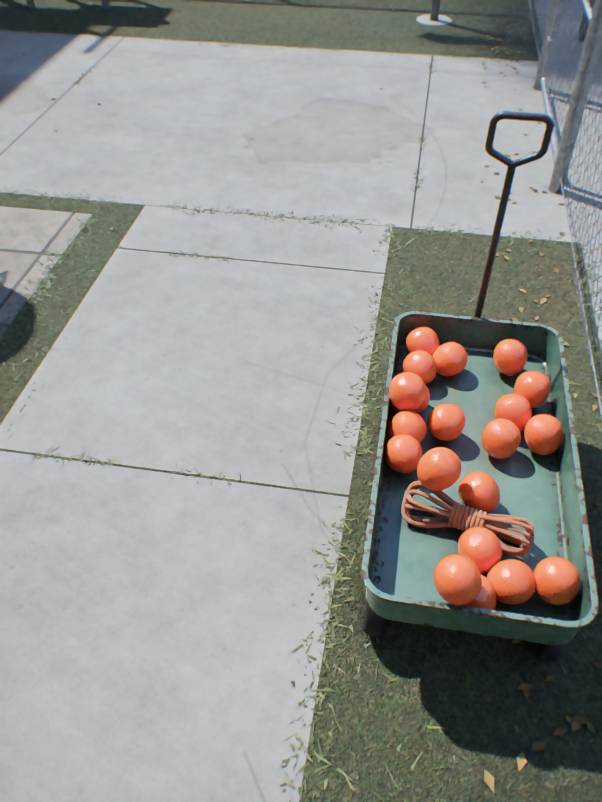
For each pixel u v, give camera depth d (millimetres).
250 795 1331
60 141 3317
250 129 3410
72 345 2264
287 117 3509
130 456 1930
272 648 1538
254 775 1356
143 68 3979
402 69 3969
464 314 2380
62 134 3371
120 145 3287
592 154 3222
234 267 2577
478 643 1547
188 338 2289
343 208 2877
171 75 3905
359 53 4150
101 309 2398
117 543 1730
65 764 1370
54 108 3587
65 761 1374
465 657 1525
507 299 2440
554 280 2520
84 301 2430
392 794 1333
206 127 3426
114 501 1821
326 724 1425
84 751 1387
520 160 1518
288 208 2877
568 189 2990
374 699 1460
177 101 3650
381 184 3021
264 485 1860
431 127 3426
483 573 1435
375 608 1356
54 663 1514
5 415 2042
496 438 1589
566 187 3002
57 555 1706
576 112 2729
